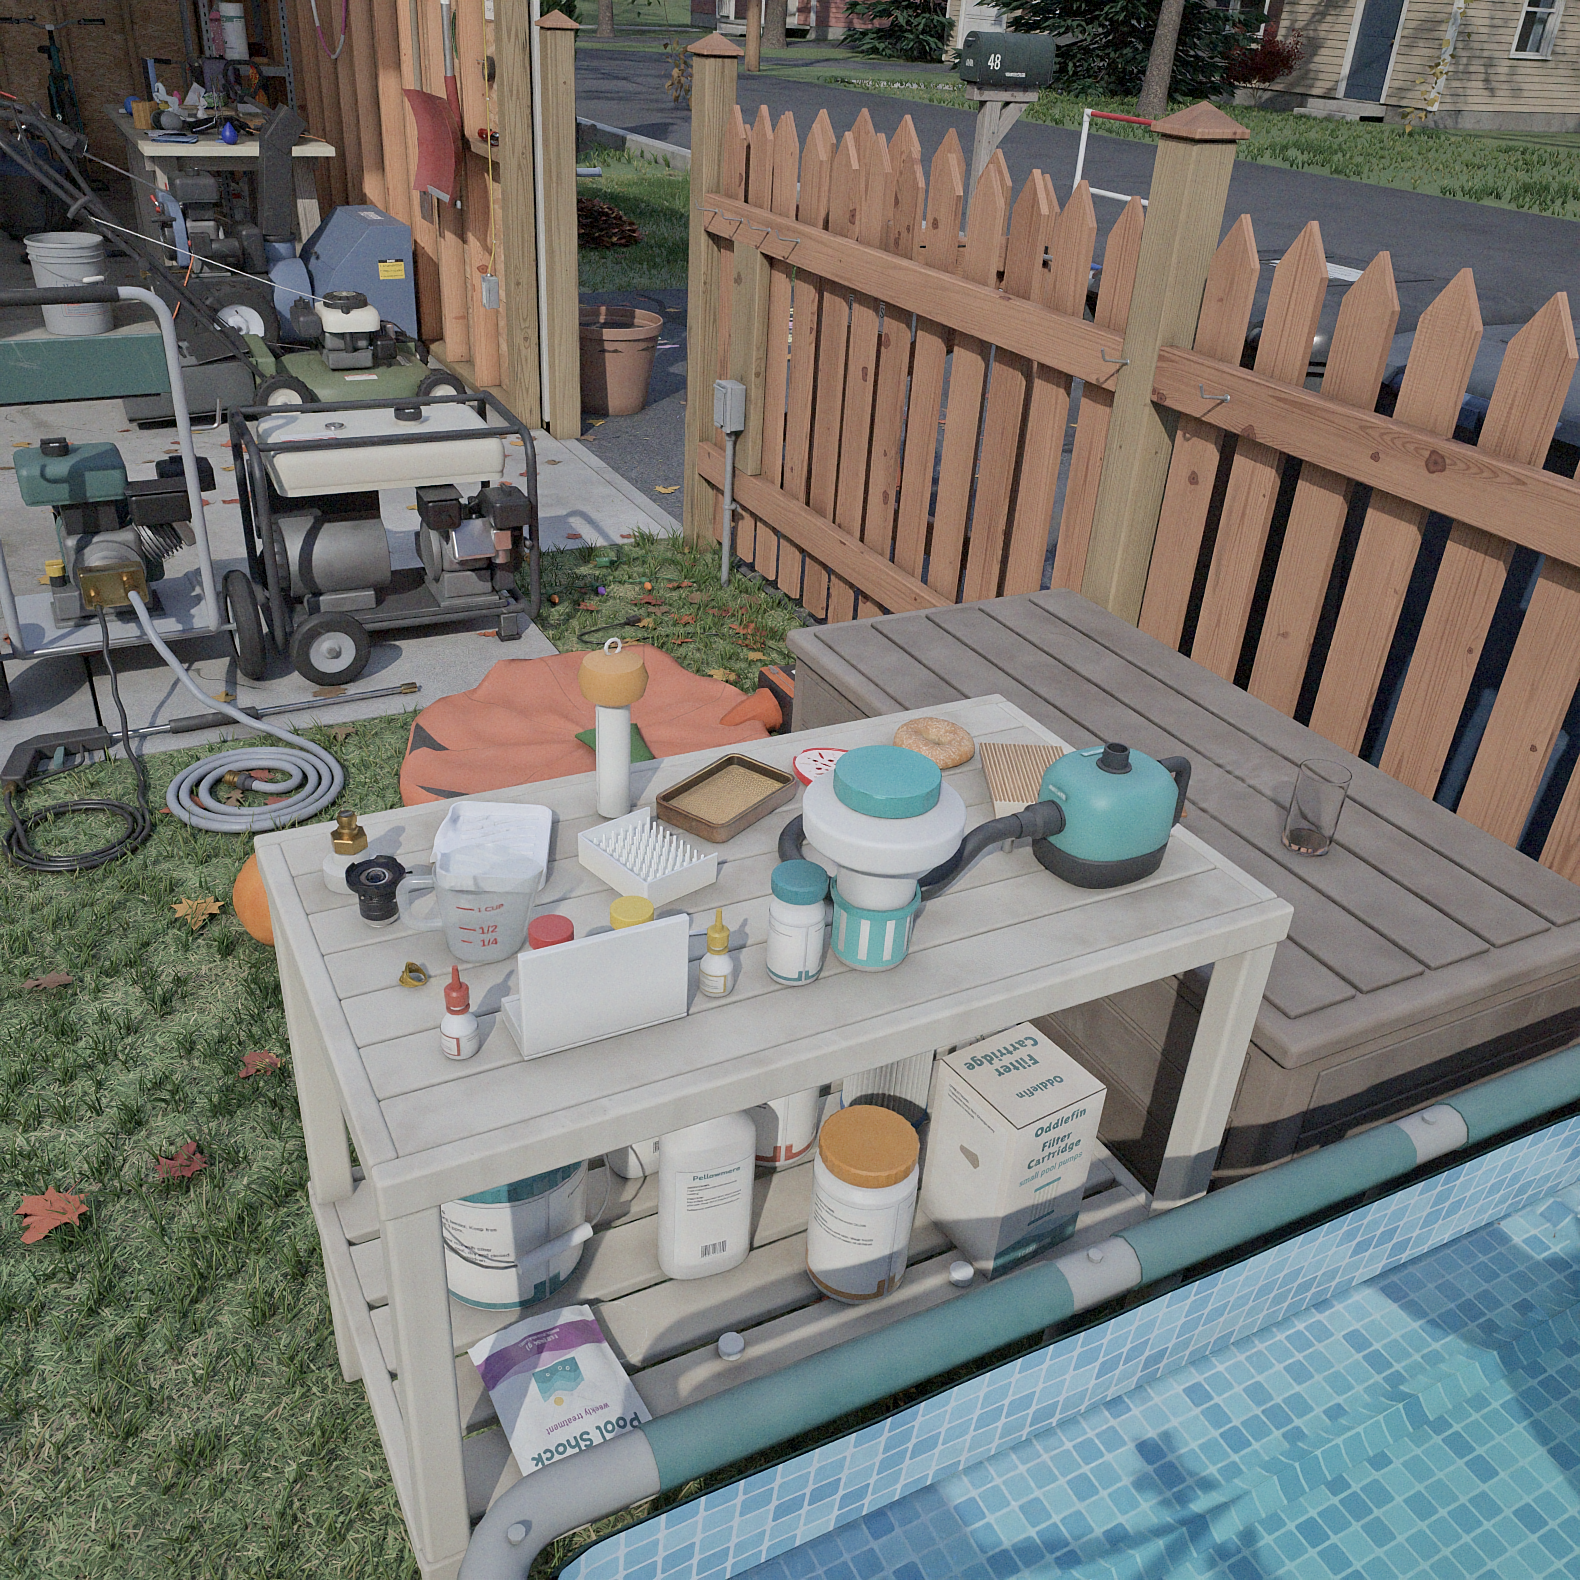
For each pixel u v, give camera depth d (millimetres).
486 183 5126
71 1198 1881
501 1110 1033
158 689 3202
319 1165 1502
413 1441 1115
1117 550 2486
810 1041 1119
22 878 2513
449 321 5694
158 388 2842
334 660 3240
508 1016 1101
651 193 10530
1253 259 2151
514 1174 1019
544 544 4135
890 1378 1043
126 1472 1572
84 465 3040
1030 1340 1795
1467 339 1852
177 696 3178
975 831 1280
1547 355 1759
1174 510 2395
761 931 1244
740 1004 1155
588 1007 1083
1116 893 1331
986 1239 1475
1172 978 1625
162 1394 1644
